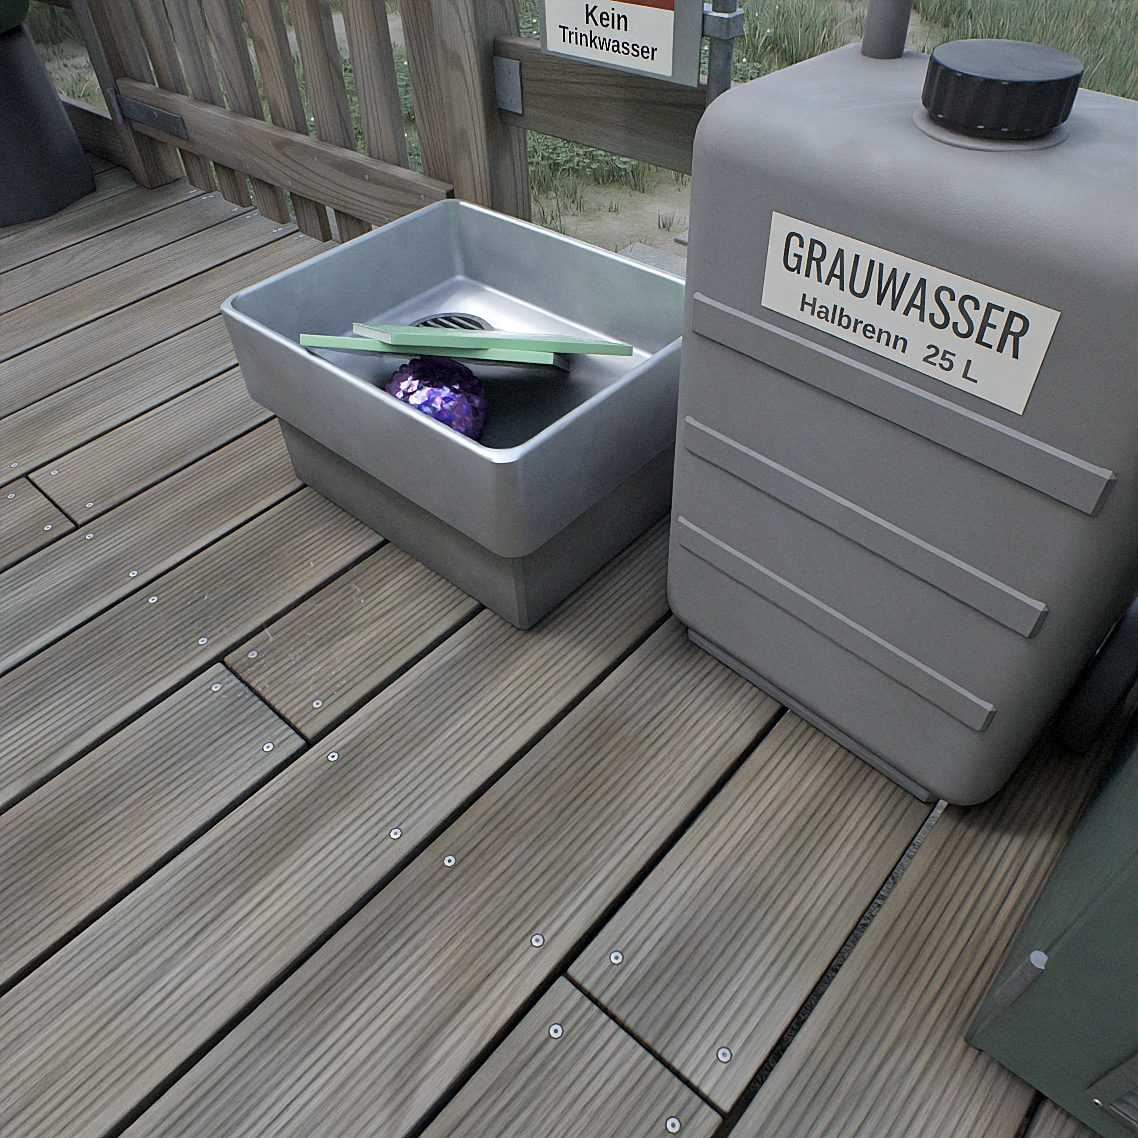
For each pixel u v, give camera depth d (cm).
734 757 74.3
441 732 77.2
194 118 141.9
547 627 85.4
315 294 94.0
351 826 71.0
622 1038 58.9
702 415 63.8
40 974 63.0
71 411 114.7
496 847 69.2
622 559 91.6
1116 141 43.2
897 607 59.6
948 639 57.7
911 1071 56.8
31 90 153.0
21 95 151.4
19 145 152.9
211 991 61.9
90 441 110.6
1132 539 46.3
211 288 137.8
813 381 54.4
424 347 77.0
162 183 169.1
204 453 107.3
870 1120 54.9
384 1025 60.0
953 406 48.3
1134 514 45.0
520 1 459.6
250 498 100.7
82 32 151.4
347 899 66.6
